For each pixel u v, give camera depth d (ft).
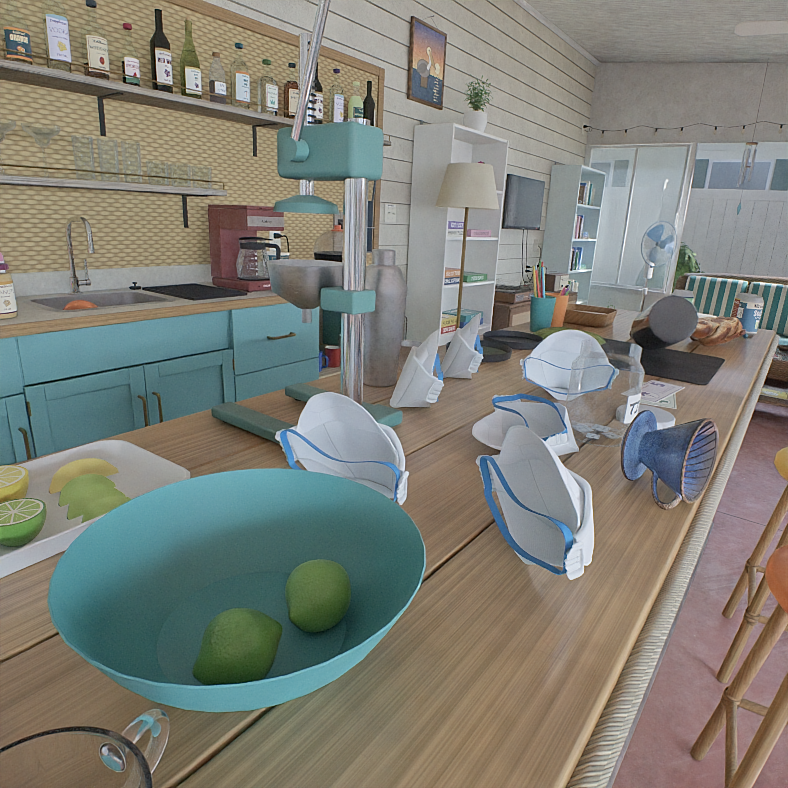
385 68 10.311
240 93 7.458
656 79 17.313
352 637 1.228
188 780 0.933
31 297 6.146
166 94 6.423
